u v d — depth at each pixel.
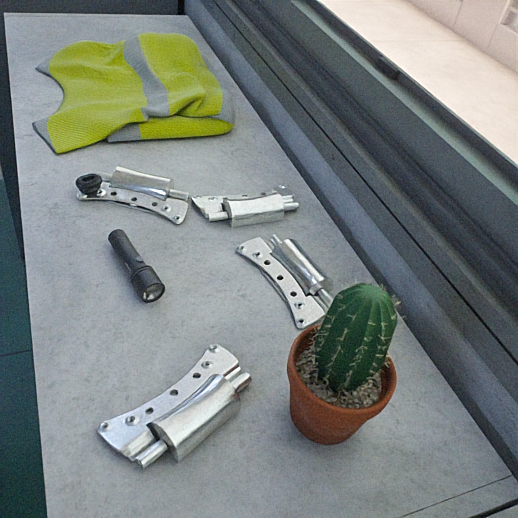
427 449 0.474
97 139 0.752
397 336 0.569
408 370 0.537
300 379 0.419
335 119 0.724
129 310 0.545
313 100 0.748
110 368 0.491
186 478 0.426
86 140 0.749
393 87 0.652
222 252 0.629
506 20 2.093
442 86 1.858
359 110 0.704
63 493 0.404
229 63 1.056
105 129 0.756
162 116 0.786
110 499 0.406
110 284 0.567
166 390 0.479
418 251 0.575
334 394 0.429
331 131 0.711
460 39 2.266
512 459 0.498
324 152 0.737
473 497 0.447
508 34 2.068
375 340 0.380
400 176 0.625
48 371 0.480
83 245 0.605
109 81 0.883
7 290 1.518
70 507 0.398
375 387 0.442
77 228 0.625
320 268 0.603
